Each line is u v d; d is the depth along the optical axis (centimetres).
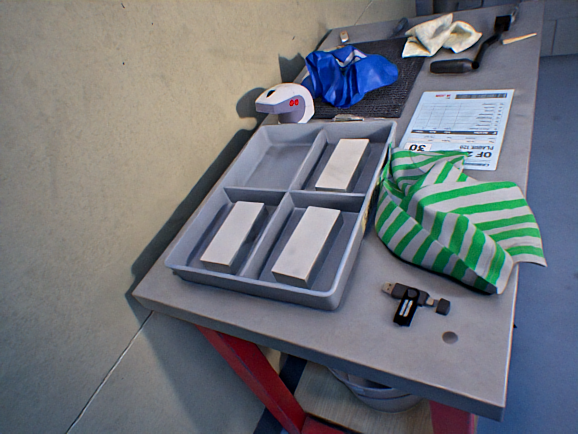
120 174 58.9
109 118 56.4
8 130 45.5
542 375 114.2
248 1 80.7
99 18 53.5
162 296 57.9
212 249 57.4
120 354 62.3
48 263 51.0
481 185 49.0
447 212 49.2
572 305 125.3
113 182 58.0
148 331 66.8
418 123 68.6
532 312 127.4
